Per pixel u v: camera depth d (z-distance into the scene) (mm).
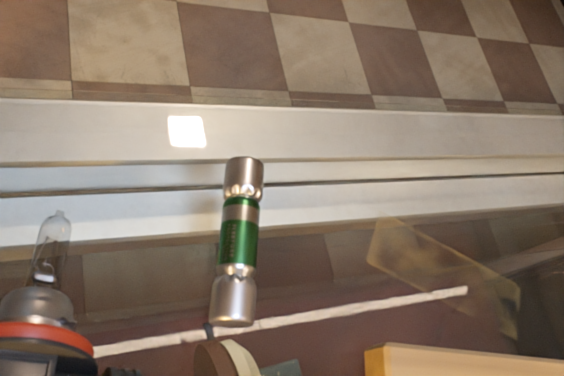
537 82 1955
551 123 261
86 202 174
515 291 799
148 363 575
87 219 172
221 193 196
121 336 576
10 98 157
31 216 166
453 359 151
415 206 231
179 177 181
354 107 1525
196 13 1444
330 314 687
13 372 98
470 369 151
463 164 233
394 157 209
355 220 215
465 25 1933
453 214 239
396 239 1375
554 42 2131
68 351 103
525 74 1947
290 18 1582
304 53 1541
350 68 1590
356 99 1542
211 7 1475
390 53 1695
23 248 162
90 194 176
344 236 1314
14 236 161
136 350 576
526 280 779
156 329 594
